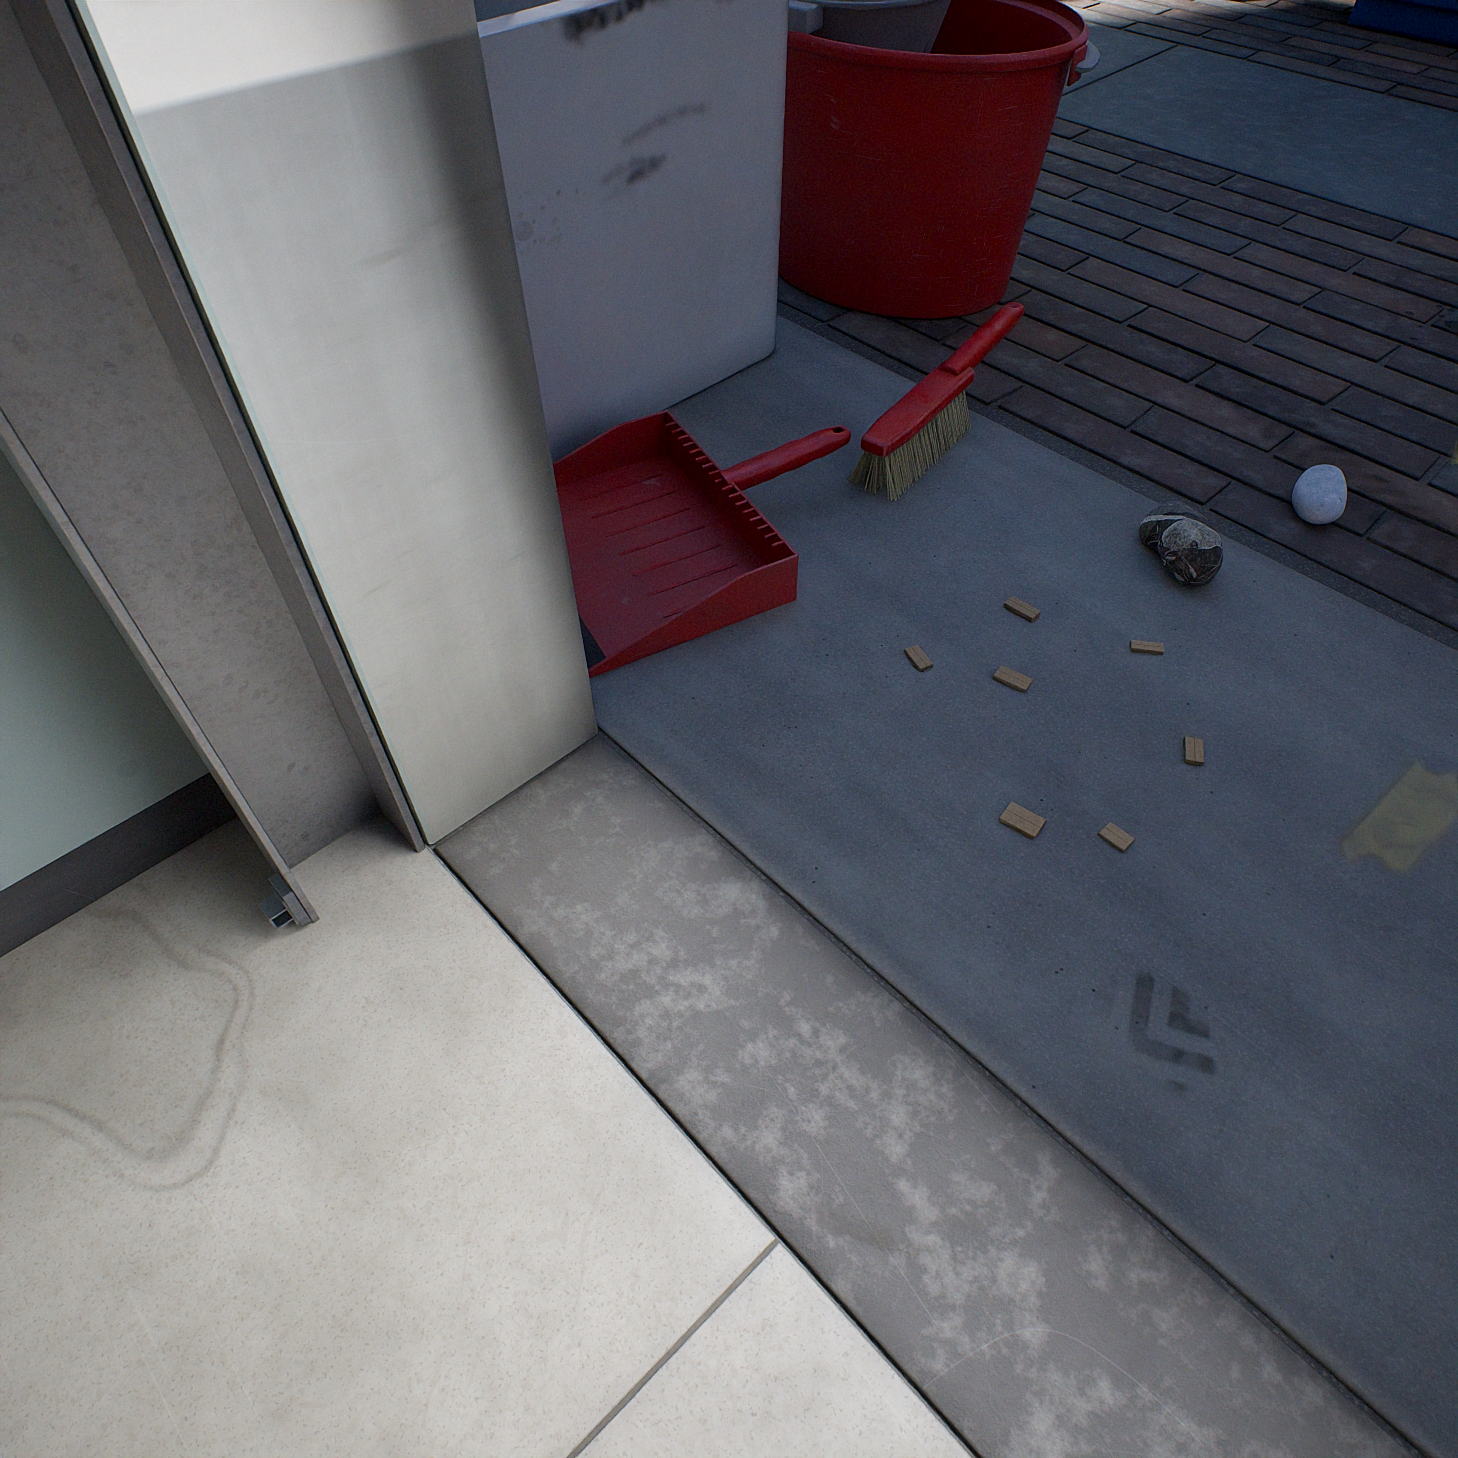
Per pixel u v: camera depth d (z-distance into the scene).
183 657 0.542
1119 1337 0.501
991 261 1.120
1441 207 1.338
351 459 0.491
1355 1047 0.595
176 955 0.646
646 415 1.027
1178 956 0.635
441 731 0.641
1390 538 0.897
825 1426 0.478
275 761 0.625
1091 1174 0.551
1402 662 0.798
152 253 0.388
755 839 0.697
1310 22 1.856
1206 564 0.833
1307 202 1.355
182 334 0.420
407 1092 0.586
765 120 0.921
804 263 1.178
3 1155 0.566
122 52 0.345
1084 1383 0.488
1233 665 0.798
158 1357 0.501
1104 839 0.692
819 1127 0.569
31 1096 0.587
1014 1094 0.584
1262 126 1.531
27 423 0.430
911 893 0.667
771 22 0.866
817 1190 0.547
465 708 0.645
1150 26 1.856
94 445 0.453
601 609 0.844
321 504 0.493
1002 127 1.001
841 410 1.042
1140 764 0.735
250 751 0.608
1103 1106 0.575
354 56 0.394
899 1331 0.504
